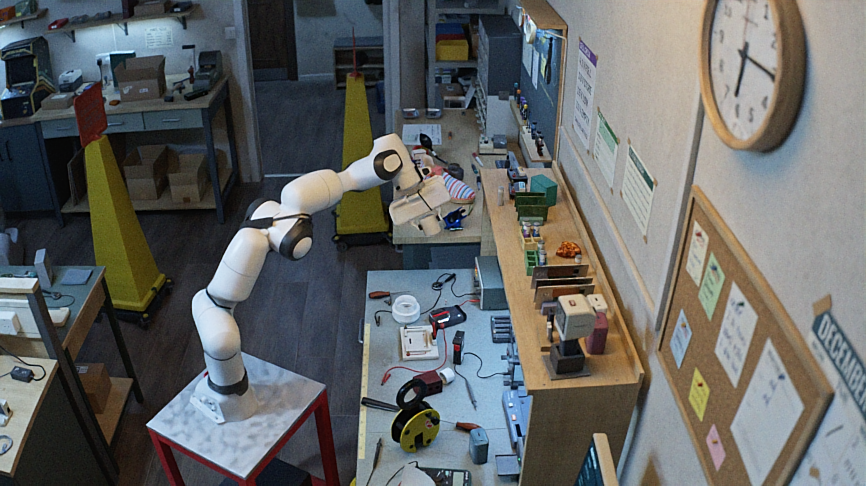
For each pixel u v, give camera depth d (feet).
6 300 6.775
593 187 6.516
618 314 5.540
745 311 3.421
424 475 5.582
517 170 7.808
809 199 2.805
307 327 11.715
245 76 14.970
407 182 7.156
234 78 15.025
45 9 13.604
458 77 14.139
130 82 13.174
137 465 8.888
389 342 7.510
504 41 10.175
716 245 3.808
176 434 6.426
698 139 4.058
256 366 7.348
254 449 6.324
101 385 9.078
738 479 3.366
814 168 2.748
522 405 6.549
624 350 5.303
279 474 7.700
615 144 5.850
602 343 5.207
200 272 13.080
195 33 14.425
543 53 8.522
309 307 12.194
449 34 12.716
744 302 3.435
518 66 10.385
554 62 7.909
